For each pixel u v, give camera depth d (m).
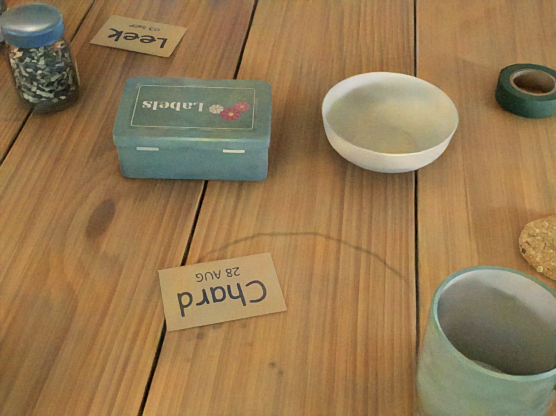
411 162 0.655
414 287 0.603
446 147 0.678
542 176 0.698
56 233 0.638
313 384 0.538
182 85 0.702
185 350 0.557
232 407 0.525
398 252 0.628
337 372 0.546
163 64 0.815
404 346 0.563
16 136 0.730
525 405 0.450
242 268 0.609
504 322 0.518
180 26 0.868
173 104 0.682
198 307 0.581
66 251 0.624
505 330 0.522
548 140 0.734
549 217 0.651
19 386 0.535
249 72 0.807
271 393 0.533
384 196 0.675
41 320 0.575
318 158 0.711
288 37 0.856
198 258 0.620
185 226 0.646
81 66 0.809
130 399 0.528
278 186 0.683
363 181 0.689
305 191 0.678
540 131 0.743
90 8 0.899
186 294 0.589
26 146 0.716
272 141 0.727
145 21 0.871
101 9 0.890
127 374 0.542
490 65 0.822
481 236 0.643
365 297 0.594
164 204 0.664
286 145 0.723
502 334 0.526
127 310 0.582
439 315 0.502
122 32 0.852
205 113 0.673
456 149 0.723
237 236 0.638
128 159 0.667
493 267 0.490
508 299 0.504
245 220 0.652
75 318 0.576
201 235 0.638
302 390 0.535
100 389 0.534
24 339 0.563
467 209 0.666
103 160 0.704
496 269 0.489
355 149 0.655
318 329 0.572
